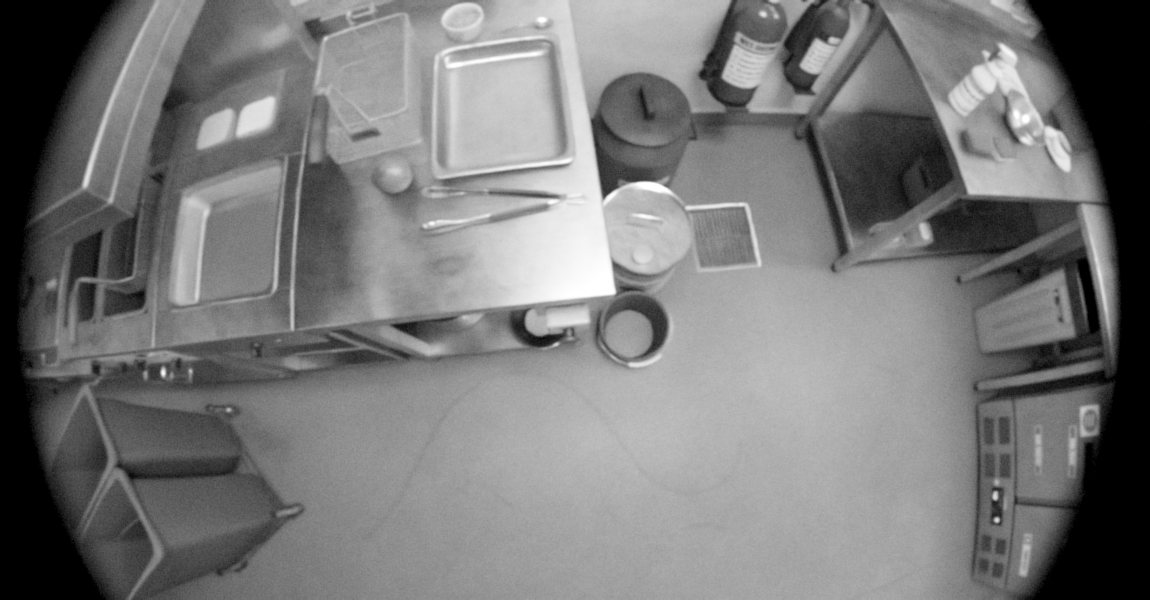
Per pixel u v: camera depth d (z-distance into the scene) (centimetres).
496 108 94.6
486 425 170.3
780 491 163.6
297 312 86.8
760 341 175.0
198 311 87.1
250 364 130.5
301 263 88.8
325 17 95.5
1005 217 164.5
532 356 175.0
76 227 39.7
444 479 166.4
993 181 92.1
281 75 99.1
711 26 131.1
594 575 158.8
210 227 101.5
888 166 168.3
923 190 151.5
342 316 86.5
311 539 160.8
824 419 168.6
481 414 171.1
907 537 156.6
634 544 161.1
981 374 169.7
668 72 155.2
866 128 171.9
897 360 172.3
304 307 87.0
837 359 173.0
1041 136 89.5
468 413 171.1
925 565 153.0
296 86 98.0
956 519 156.5
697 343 175.2
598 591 157.5
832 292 178.4
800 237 183.0
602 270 87.7
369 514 163.5
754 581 156.6
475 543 161.6
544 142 92.8
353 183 92.0
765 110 179.5
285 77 98.8
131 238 99.5
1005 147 91.0
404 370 174.3
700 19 128.0
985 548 147.7
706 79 141.4
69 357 85.0
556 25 99.3
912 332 174.5
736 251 183.0
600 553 160.6
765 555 158.6
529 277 87.5
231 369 129.4
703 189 187.1
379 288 87.5
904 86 155.3
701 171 188.7
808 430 167.9
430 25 100.3
